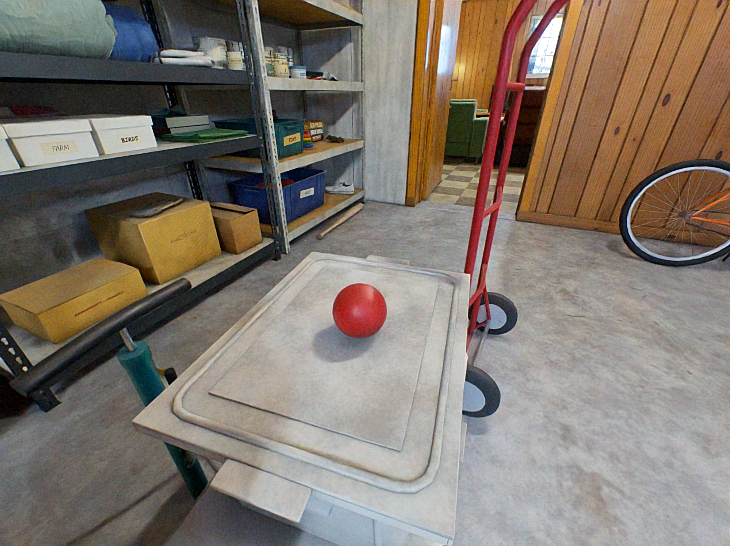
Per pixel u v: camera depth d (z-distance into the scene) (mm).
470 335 1349
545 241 2222
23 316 1126
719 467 881
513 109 934
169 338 1346
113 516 780
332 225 2386
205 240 1636
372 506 266
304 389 368
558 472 870
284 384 374
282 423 333
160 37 1633
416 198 2905
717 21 1705
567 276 1798
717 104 1838
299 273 601
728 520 772
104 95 1556
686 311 1510
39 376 380
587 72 2008
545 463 891
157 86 1766
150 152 1163
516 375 1169
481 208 762
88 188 1573
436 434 317
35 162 948
